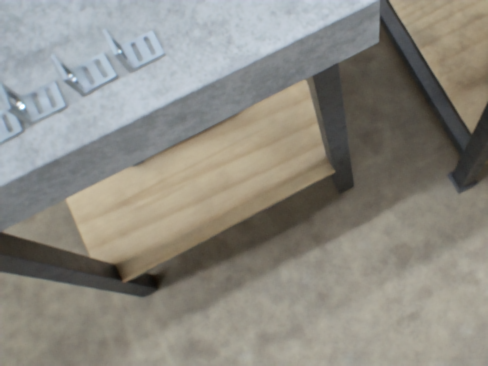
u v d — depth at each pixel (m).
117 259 1.233
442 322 1.403
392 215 1.467
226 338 1.400
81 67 0.609
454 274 1.430
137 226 1.250
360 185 1.487
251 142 1.292
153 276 1.438
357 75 1.560
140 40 0.616
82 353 1.396
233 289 1.428
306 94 1.318
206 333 1.404
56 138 0.596
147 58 0.611
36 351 1.398
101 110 0.603
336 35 0.655
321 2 0.630
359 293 1.422
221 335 1.402
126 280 1.230
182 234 1.245
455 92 1.342
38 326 1.412
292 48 0.633
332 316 1.410
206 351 1.394
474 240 1.450
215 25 0.625
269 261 1.443
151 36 0.617
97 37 0.623
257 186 1.268
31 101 0.601
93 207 1.261
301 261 1.442
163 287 1.431
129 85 0.609
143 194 1.267
